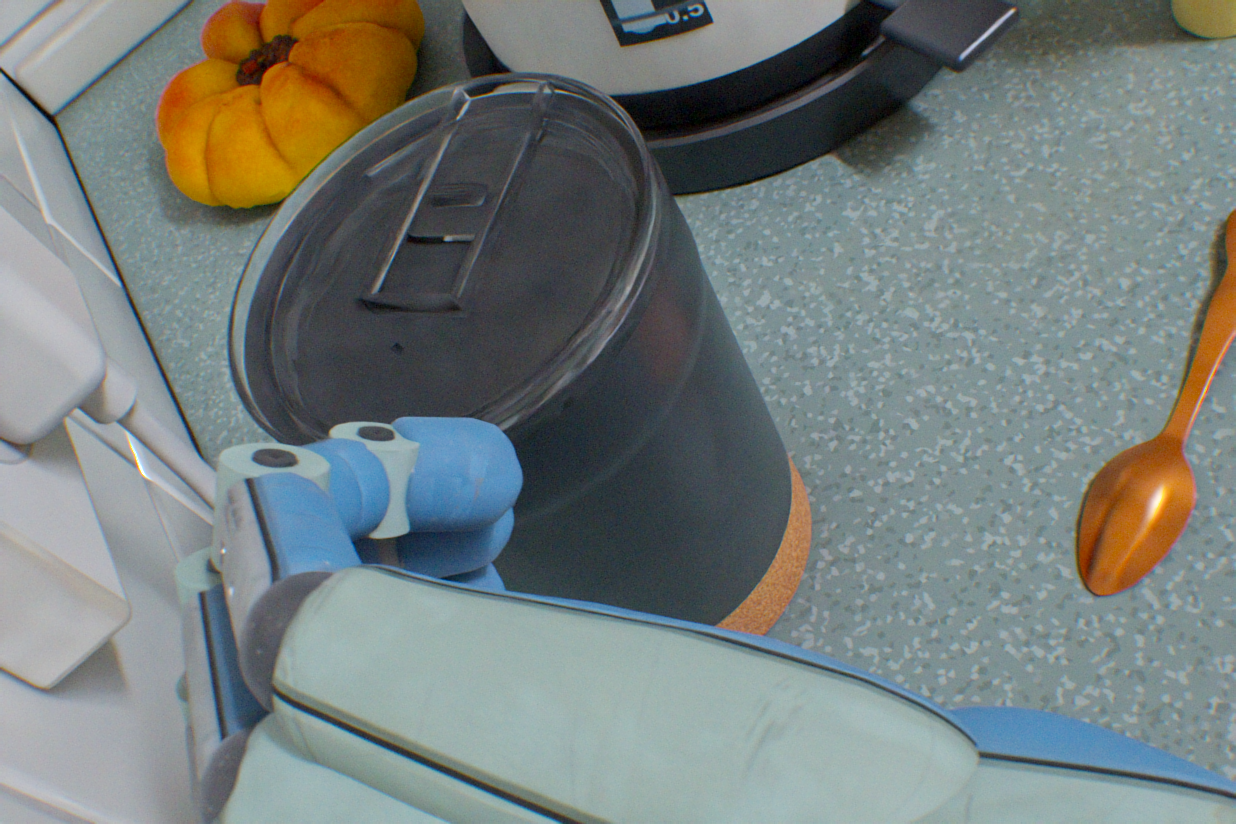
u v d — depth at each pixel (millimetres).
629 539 238
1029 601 273
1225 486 267
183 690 149
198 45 548
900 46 347
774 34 342
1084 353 299
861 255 341
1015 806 76
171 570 314
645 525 237
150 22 567
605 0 333
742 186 371
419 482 143
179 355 435
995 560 281
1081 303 306
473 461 147
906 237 338
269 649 98
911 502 297
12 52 555
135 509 322
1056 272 314
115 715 230
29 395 199
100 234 511
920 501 296
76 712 216
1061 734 83
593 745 84
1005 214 329
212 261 456
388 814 92
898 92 357
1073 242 316
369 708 91
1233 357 282
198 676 120
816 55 351
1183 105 324
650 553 244
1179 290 297
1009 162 337
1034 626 269
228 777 104
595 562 240
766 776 80
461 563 165
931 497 296
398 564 160
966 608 278
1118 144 326
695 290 225
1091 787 77
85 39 555
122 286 486
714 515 251
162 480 360
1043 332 306
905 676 275
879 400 315
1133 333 296
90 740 214
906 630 281
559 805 84
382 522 142
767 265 352
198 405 416
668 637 89
